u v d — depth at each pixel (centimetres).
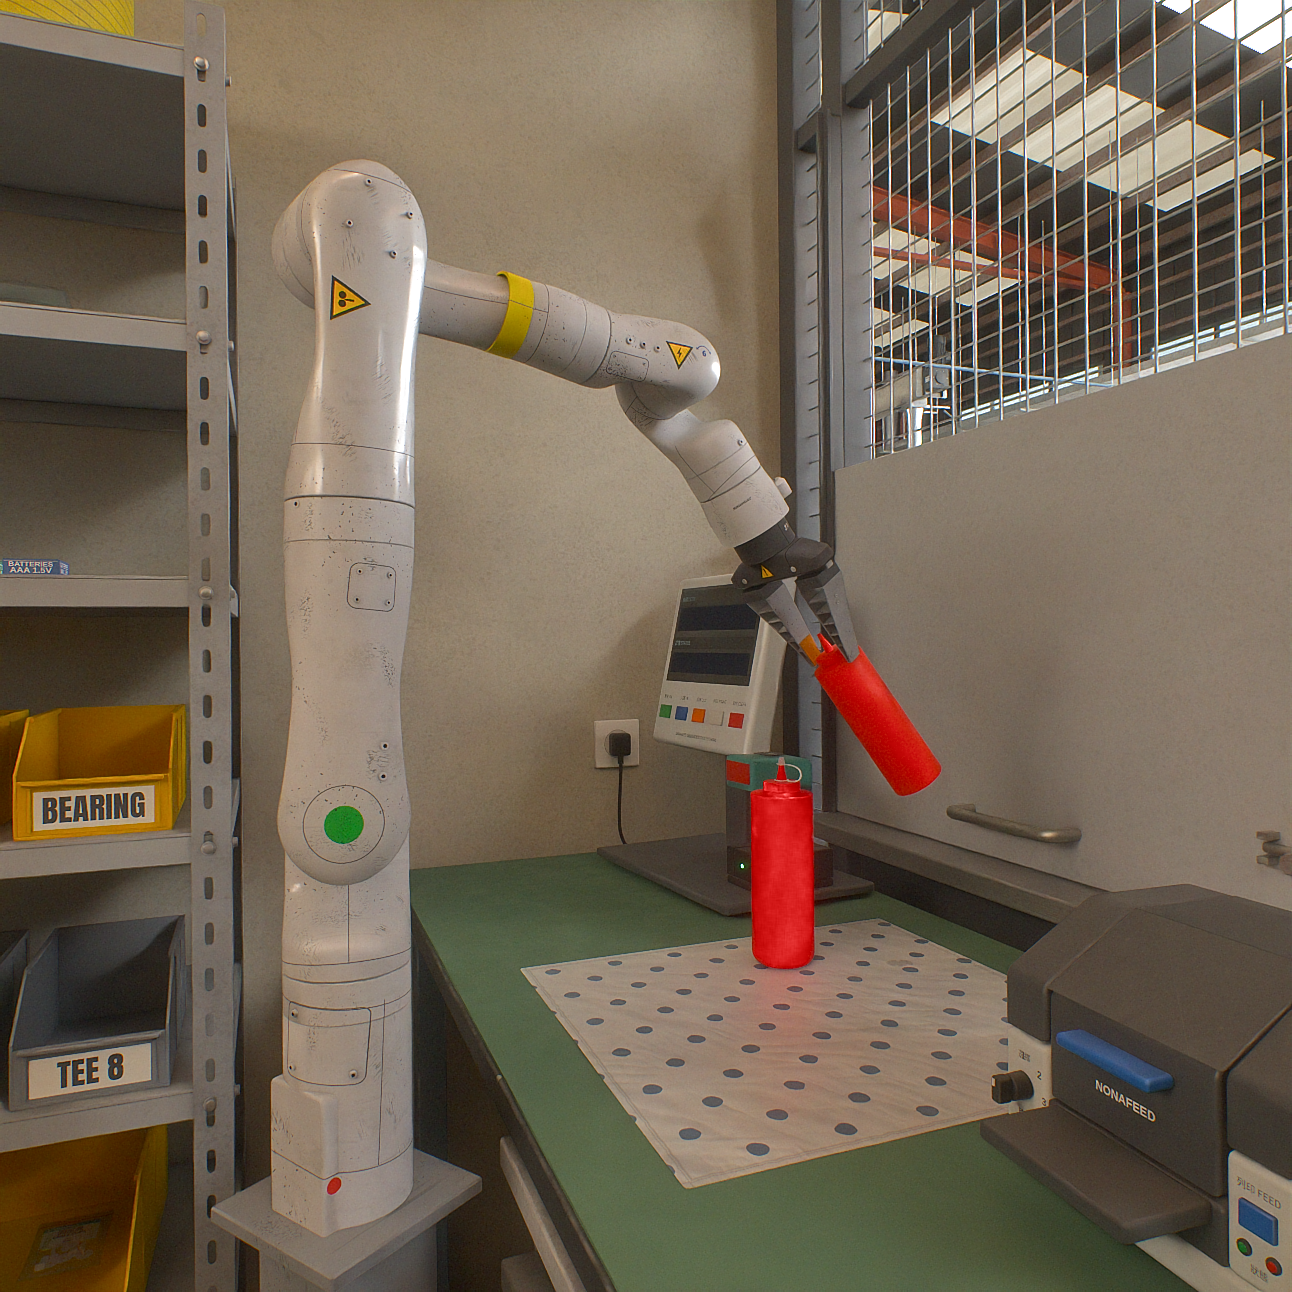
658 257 173.4
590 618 168.4
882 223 1103.5
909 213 151.2
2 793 108.5
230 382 123.4
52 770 117.4
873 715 96.3
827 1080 78.1
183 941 123.2
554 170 166.3
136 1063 102.8
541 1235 65.6
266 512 148.9
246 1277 144.9
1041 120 876.0
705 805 176.5
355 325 65.3
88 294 140.1
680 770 174.7
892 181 1023.7
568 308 79.0
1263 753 91.3
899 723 96.7
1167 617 100.9
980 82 851.8
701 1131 70.2
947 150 956.8
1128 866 105.8
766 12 181.8
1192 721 98.3
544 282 165.5
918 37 144.2
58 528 138.6
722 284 178.2
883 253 1023.8
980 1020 90.0
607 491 169.7
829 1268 54.9
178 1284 116.0
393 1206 68.1
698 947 112.0
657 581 173.1
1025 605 119.9
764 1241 57.5
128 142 122.4
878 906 128.6
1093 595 110.0
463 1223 159.8
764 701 137.8
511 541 163.2
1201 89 825.4
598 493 169.0
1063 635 114.2
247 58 148.1
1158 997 56.7
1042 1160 54.9
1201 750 97.4
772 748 181.7
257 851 148.2
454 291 76.9
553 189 166.2
